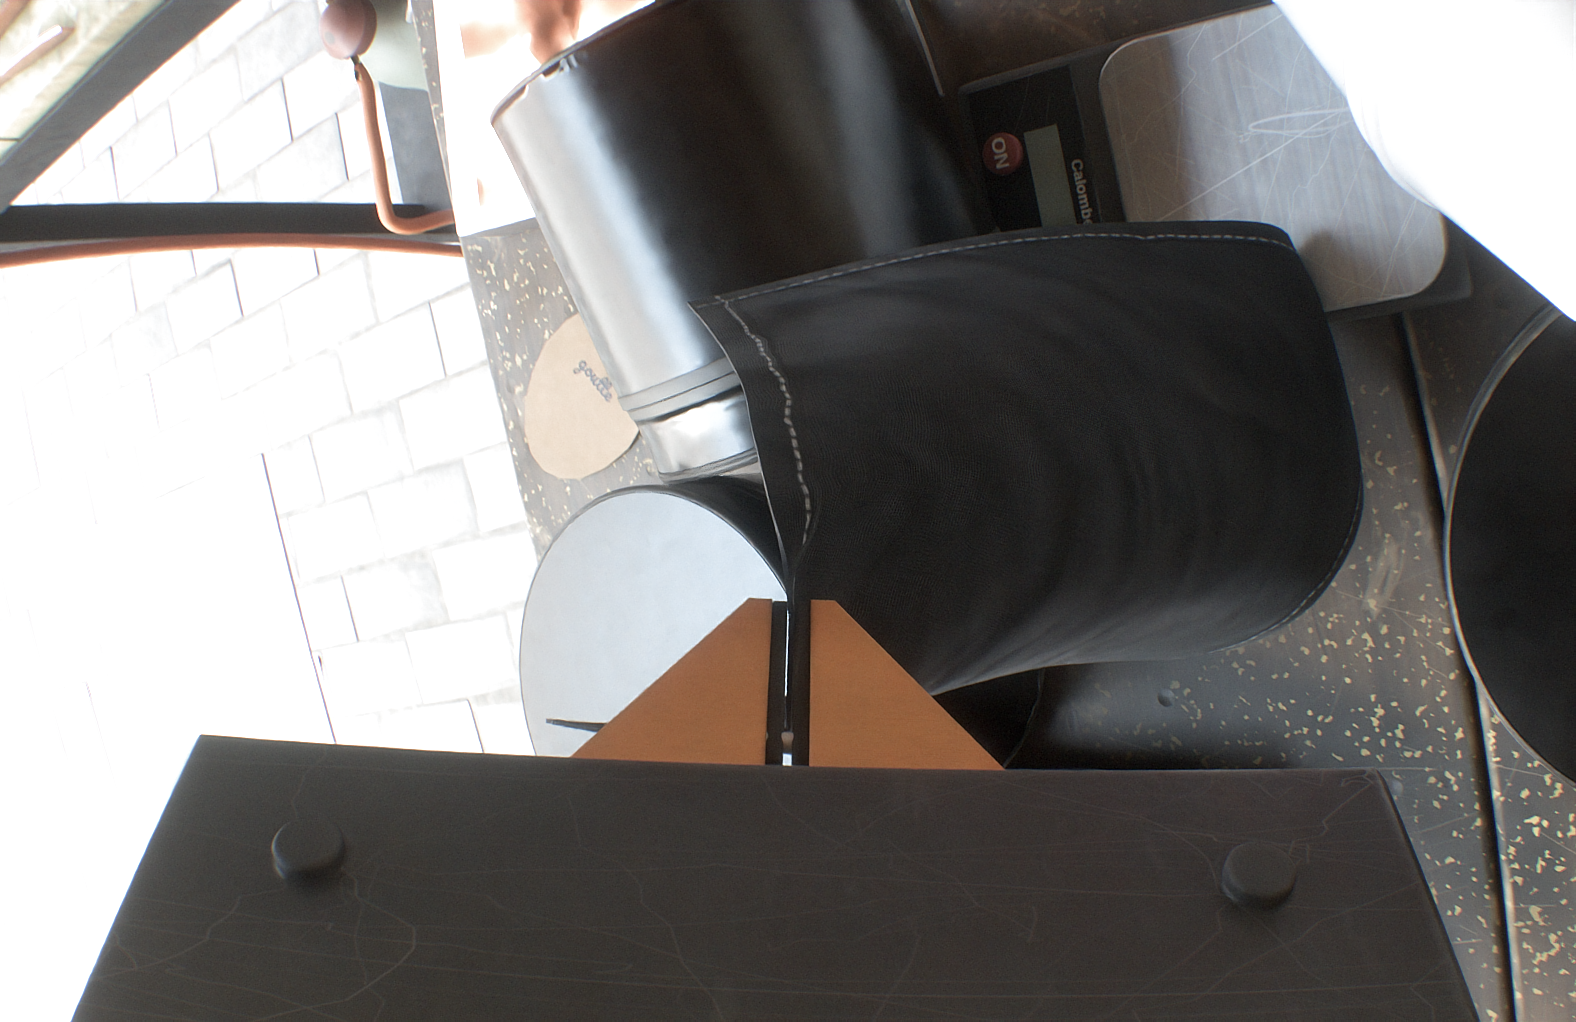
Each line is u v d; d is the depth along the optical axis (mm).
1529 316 283
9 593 2514
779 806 107
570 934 96
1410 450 304
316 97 1741
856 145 271
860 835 105
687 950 95
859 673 157
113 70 723
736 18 261
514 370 452
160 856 99
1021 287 244
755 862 102
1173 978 93
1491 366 290
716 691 153
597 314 296
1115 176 318
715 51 262
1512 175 167
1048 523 204
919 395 201
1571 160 157
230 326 1926
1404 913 97
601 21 380
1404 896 99
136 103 1994
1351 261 286
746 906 99
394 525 1777
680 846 103
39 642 2463
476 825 104
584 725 183
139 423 2106
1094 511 211
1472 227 186
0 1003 3047
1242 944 96
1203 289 262
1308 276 281
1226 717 340
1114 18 325
